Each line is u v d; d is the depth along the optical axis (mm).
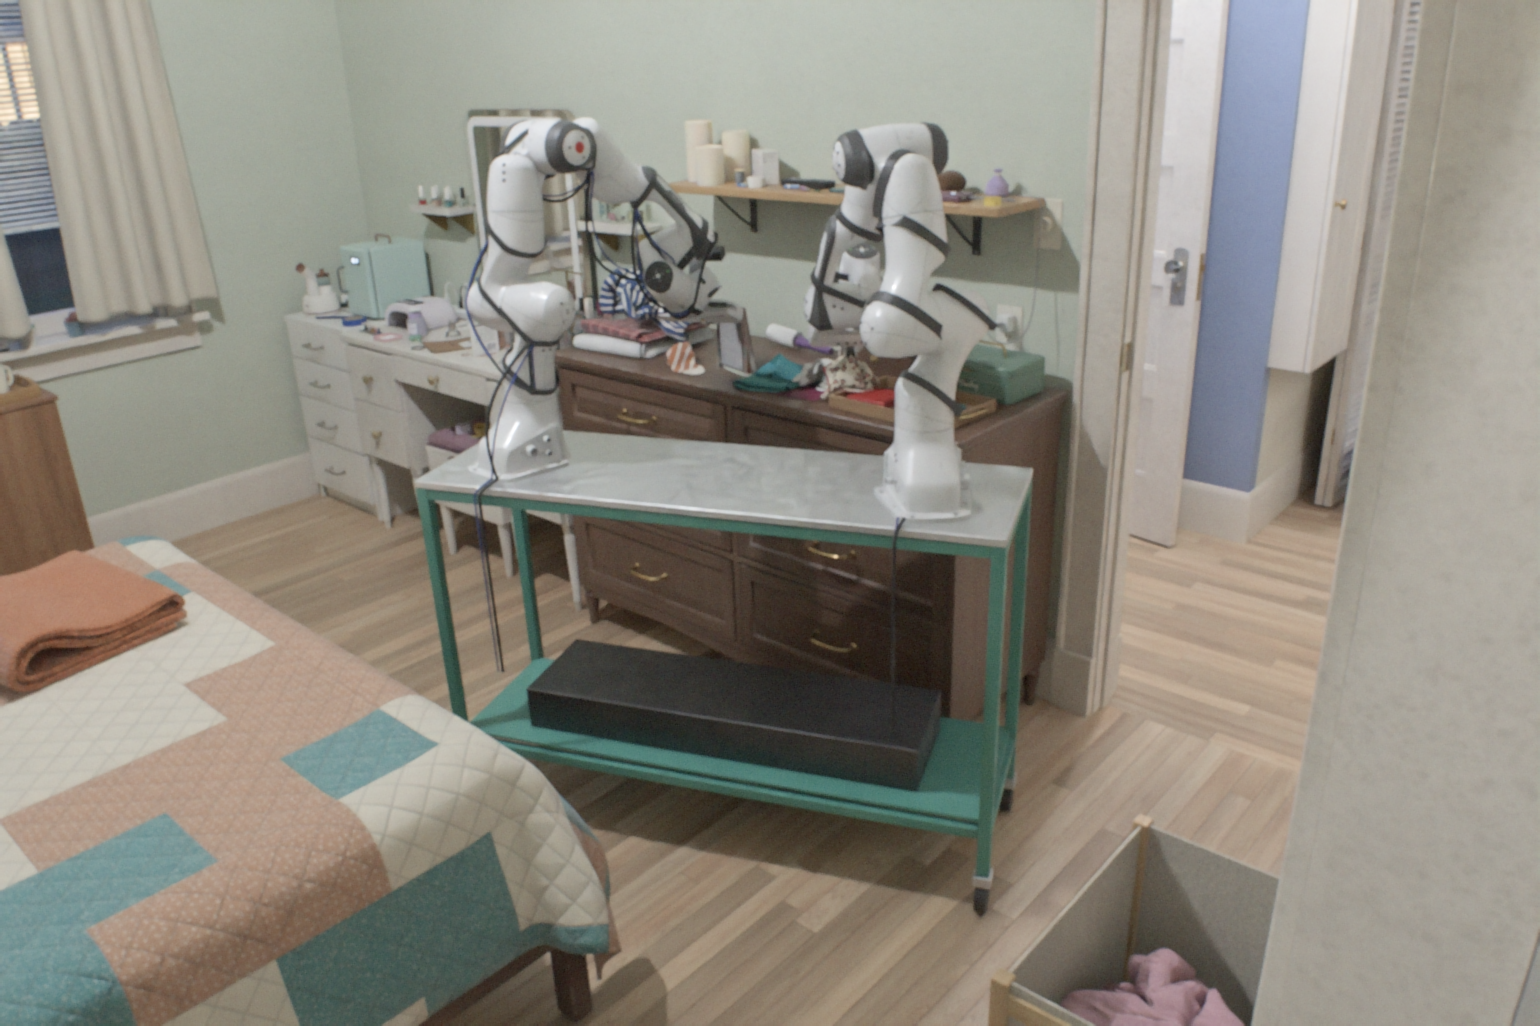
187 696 2087
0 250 3550
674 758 2506
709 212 3369
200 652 2242
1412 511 576
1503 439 537
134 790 1816
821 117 3002
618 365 3095
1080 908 1558
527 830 1901
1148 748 2854
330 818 1725
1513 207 506
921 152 2105
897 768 2355
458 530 4316
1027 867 2461
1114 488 2778
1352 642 617
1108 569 2865
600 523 3370
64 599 2309
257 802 1779
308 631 2324
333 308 4378
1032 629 2920
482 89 3887
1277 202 3555
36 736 1972
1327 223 3492
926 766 2445
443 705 3159
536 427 2416
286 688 2103
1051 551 2899
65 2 3552
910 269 2047
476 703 3164
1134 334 2652
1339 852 658
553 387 2435
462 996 1865
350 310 4335
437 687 3250
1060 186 2621
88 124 3700
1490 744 583
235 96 4125
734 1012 2118
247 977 1573
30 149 3683
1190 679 3148
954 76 2712
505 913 1880
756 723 2439
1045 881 2418
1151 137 2485
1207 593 3622
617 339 3198
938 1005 2115
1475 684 580
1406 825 627
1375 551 594
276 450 4564
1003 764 2471
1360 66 3395
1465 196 517
